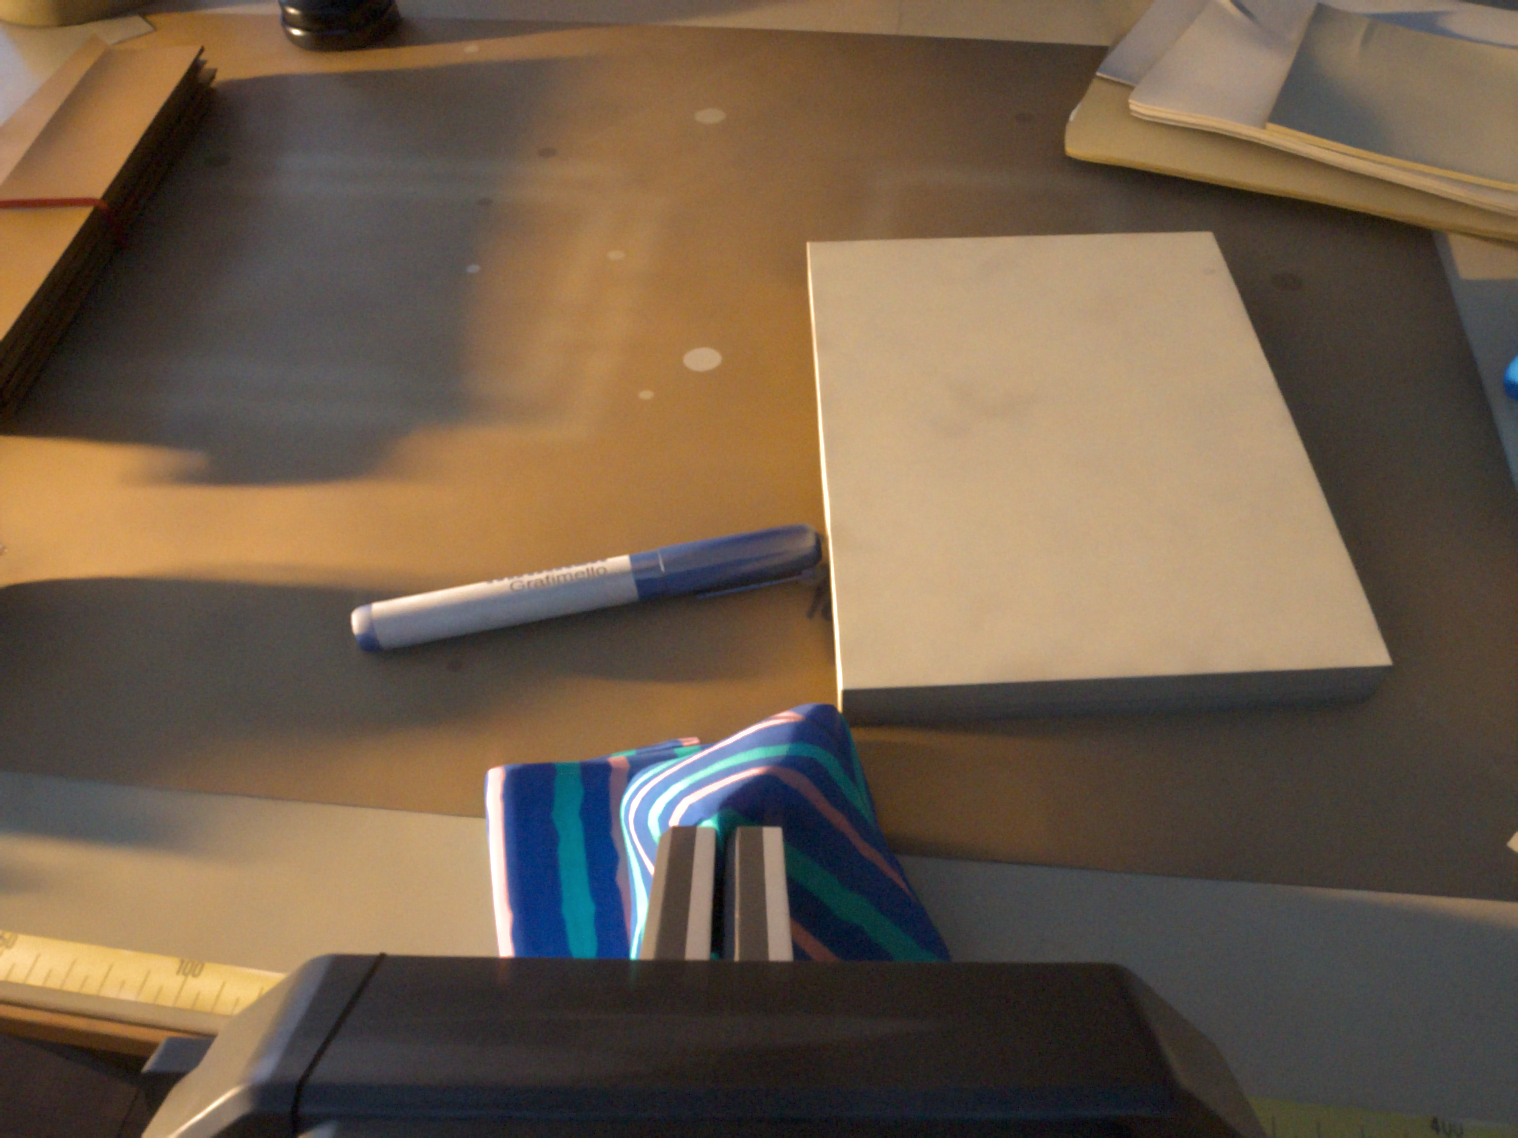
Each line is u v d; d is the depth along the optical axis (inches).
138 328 17.47
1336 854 12.38
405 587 14.50
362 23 22.17
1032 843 12.47
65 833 12.51
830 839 8.97
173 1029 11.32
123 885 12.16
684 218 19.04
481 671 13.76
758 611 14.29
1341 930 11.91
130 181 18.88
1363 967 11.67
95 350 17.17
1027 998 5.23
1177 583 13.44
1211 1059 5.46
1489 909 12.03
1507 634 14.10
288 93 21.48
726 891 7.01
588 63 22.03
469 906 12.06
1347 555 13.68
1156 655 12.83
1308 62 20.45
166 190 19.63
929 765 13.03
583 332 17.35
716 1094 4.56
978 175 19.79
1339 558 13.66
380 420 16.26
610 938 11.67
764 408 16.39
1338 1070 11.07
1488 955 11.74
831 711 10.45
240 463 15.77
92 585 14.52
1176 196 19.46
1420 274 18.26
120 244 18.58
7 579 14.58
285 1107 4.39
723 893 7.23
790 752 9.26
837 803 9.35
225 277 18.19
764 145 20.33
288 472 15.67
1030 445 14.74
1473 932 11.89
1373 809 12.70
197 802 12.75
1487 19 21.59
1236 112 19.42
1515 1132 10.70
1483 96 19.92
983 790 12.84
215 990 11.49
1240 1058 11.15
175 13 23.46
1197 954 11.76
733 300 17.79
